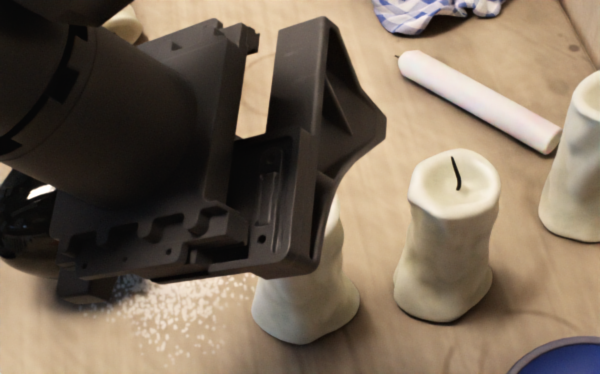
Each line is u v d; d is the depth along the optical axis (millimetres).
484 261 492
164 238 293
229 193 304
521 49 662
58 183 287
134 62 283
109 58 273
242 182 302
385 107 633
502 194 580
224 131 296
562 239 556
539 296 532
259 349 521
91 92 266
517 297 532
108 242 302
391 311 532
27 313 544
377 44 673
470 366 506
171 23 702
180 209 285
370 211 578
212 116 295
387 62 661
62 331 535
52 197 482
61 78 267
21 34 247
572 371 480
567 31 672
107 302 547
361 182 593
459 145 608
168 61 323
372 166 601
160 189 295
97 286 337
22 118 256
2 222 482
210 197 284
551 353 474
